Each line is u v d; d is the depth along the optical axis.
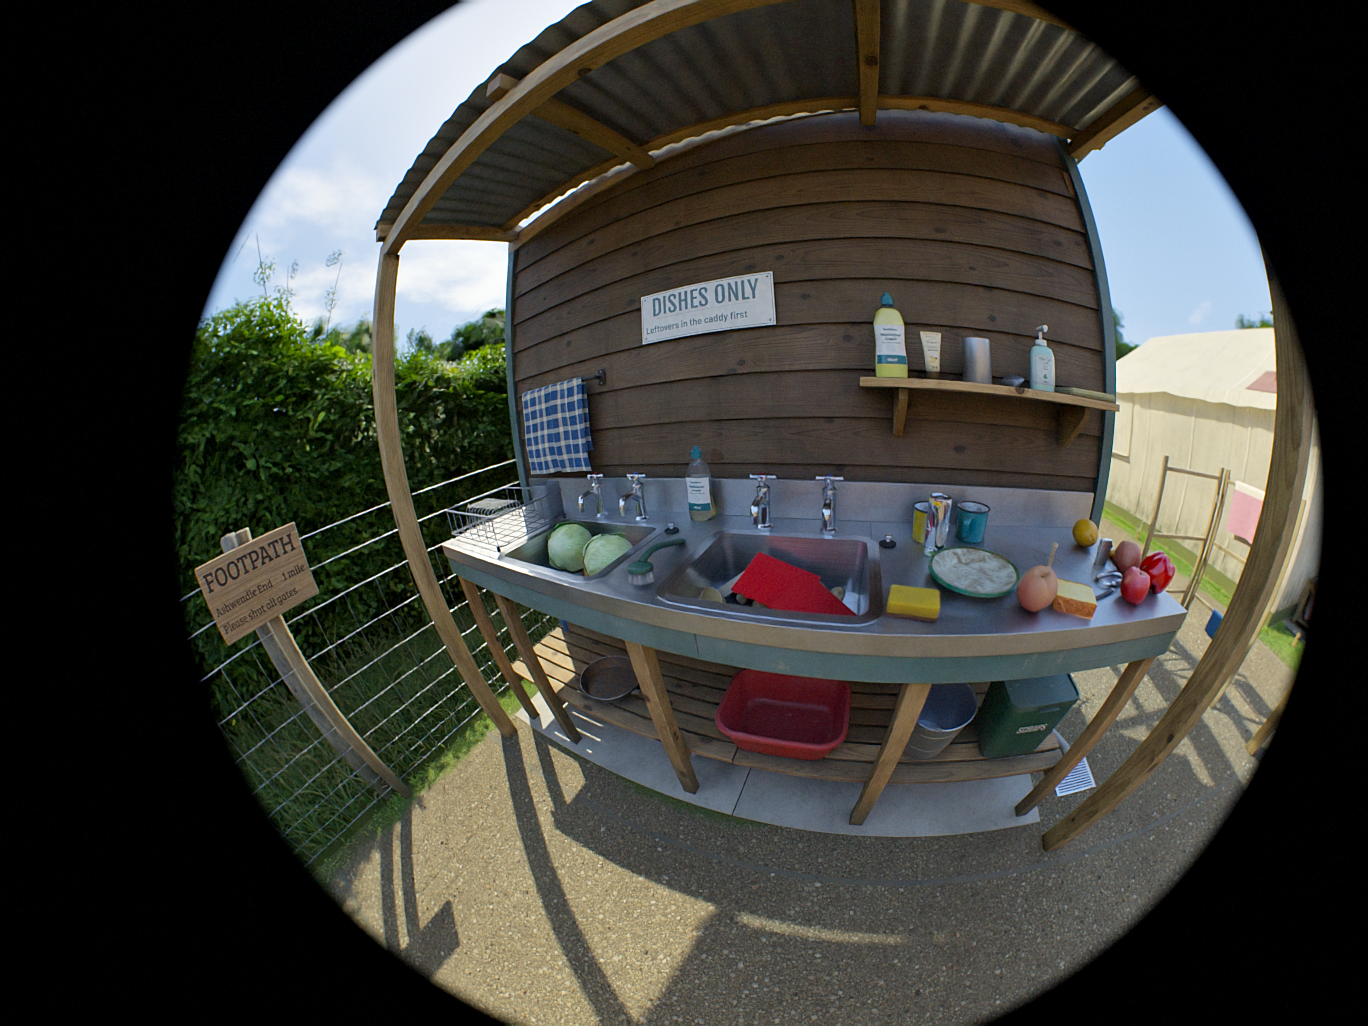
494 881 0.382
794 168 0.664
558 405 1.066
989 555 0.609
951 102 0.358
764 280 0.808
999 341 0.677
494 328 8.378
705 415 0.985
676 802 0.858
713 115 0.559
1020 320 0.629
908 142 0.535
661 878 0.562
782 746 0.733
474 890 0.316
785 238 0.755
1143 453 2.056
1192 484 1.289
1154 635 0.295
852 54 0.278
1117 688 0.382
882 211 0.655
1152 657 0.312
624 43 0.169
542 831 0.639
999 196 0.510
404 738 0.752
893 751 0.566
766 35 0.240
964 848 0.522
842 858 0.613
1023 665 0.411
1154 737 0.237
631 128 0.553
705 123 0.580
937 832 0.613
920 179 0.577
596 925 0.358
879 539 0.797
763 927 0.409
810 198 0.691
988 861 0.441
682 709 1.004
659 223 0.831
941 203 0.585
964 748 0.697
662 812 0.812
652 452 1.077
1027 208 0.489
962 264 0.637
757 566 0.800
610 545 0.814
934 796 0.751
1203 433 1.086
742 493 1.002
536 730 1.090
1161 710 0.536
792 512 0.973
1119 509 2.550
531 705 1.142
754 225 0.768
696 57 0.300
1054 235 0.490
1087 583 0.456
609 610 0.630
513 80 0.195
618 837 0.689
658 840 0.700
